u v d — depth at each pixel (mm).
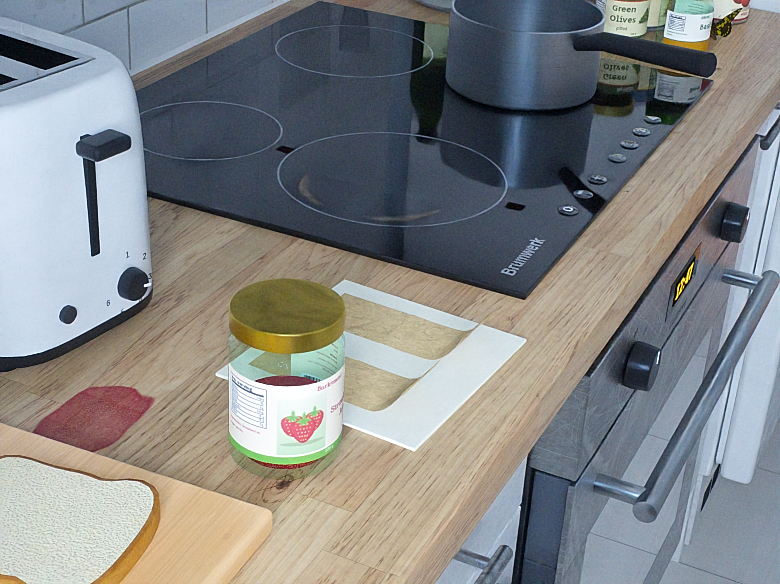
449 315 1029
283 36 1580
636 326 1169
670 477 1185
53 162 881
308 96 1413
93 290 948
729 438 2123
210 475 843
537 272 1092
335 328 806
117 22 1415
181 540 759
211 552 751
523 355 989
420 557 785
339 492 835
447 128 1355
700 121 1426
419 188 1224
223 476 843
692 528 2229
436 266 1092
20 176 866
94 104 902
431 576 812
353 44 1568
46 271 905
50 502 762
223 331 997
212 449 867
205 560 745
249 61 1498
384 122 1360
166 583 727
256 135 1313
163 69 1479
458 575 1017
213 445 871
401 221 1162
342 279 1077
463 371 960
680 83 1510
